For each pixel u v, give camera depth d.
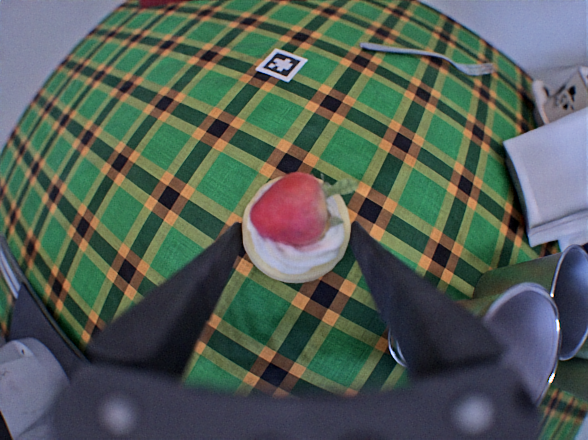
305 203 0.132
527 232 0.195
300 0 0.260
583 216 0.137
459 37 0.258
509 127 0.226
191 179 0.206
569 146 0.136
